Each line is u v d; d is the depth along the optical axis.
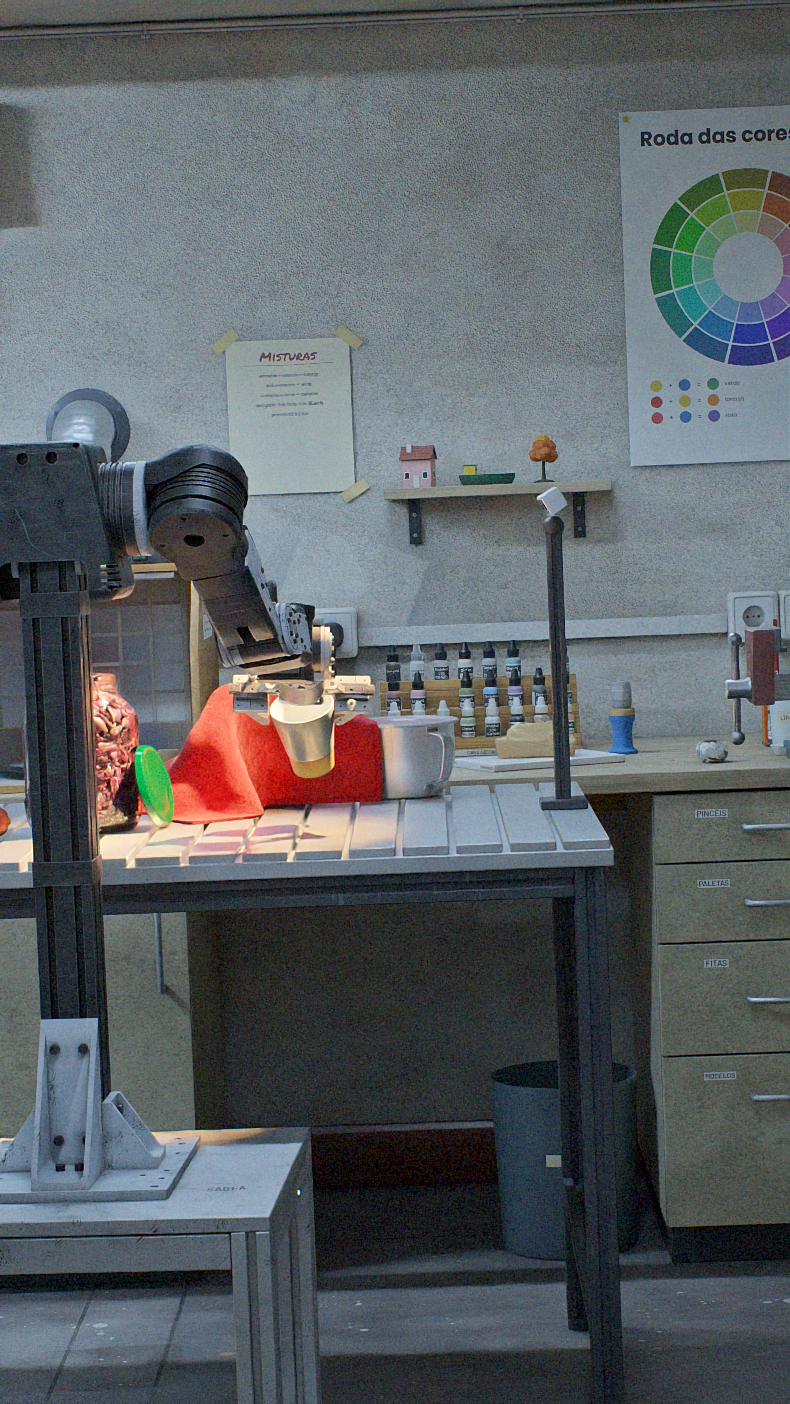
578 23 4.784
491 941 4.887
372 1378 3.815
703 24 4.782
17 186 4.813
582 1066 3.309
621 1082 4.381
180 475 2.913
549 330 4.818
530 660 4.855
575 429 4.829
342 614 4.807
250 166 4.806
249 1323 2.798
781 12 4.779
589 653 4.853
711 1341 3.922
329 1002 4.898
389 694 4.669
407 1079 4.905
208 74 4.797
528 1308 4.120
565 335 4.819
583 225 4.806
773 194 4.796
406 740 3.799
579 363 4.821
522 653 4.855
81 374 4.832
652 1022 4.409
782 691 3.228
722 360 4.814
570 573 4.845
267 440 4.832
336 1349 3.955
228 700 3.705
